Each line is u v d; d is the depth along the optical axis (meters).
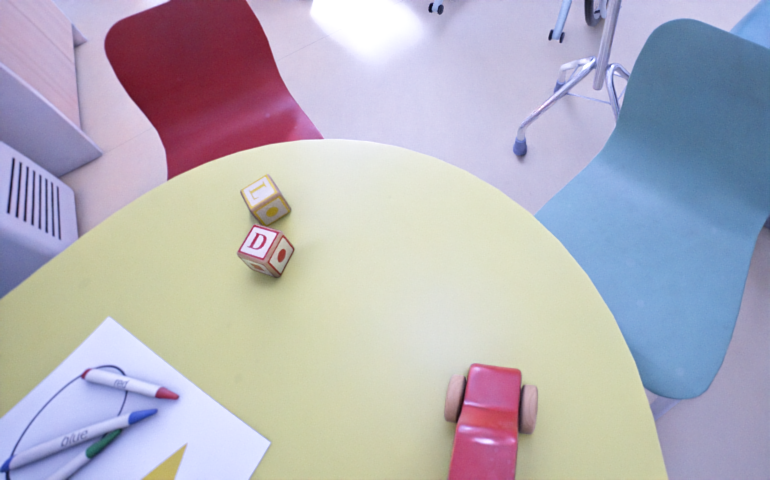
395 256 0.366
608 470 0.242
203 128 0.727
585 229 0.566
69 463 0.255
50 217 0.860
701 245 0.530
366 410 0.277
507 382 0.260
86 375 0.290
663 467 0.240
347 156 0.452
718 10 1.491
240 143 0.723
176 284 0.352
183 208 0.413
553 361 0.295
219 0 0.653
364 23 1.538
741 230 0.526
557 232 0.566
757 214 0.517
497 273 0.349
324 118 1.191
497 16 1.511
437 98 1.219
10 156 0.861
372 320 0.326
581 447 0.252
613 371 0.285
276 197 0.380
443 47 1.394
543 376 0.288
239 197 0.420
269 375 0.296
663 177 0.590
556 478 0.241
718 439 0.594
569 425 0.263
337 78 1.317
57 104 1.035
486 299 0.334
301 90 1.288
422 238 0.377
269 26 1.587
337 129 1.157
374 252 0.370
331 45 1.452
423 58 1.359
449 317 0.325
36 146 1.015
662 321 0.465
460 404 0.253
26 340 0.321
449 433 0.265
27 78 0.963
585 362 0.292
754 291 0.755
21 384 0.298
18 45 1.028
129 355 0.307
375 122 1.166
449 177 0.424
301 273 0.358
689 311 0.471
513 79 1.258
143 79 0.645
